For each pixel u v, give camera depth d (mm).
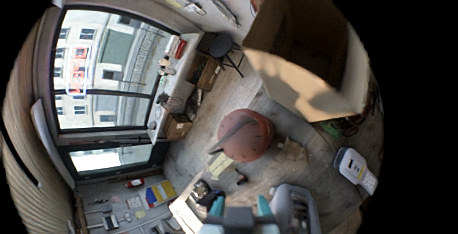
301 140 193
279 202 159
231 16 526
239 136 150
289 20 91
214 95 1479
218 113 1454
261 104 272
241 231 70
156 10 620
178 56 1023
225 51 822
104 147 1351
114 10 429
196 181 483
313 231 52
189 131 1896
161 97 1221
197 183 435
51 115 550
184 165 2050
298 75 63
